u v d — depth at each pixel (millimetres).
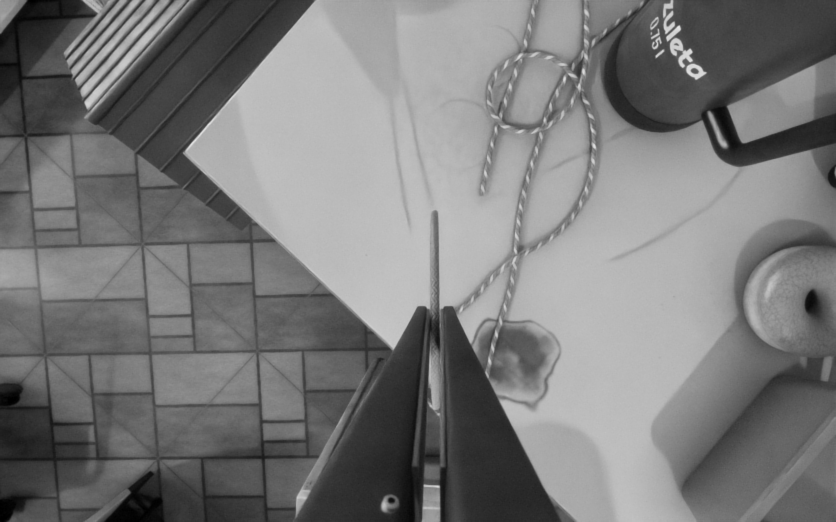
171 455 1337
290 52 356
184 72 768
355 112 358
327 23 354
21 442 1352
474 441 80
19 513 1369
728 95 262
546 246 360
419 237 363
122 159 1276
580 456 372
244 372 1309
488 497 66
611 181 354
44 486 1359
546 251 360
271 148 362
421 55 353
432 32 351
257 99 360
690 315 360
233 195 366
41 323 1321
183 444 1333
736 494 311
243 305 1294
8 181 1294
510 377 369
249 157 364
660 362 363
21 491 1363
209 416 1323
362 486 69
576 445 371
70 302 1313
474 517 63
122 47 797
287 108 360
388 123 357
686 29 238
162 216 1284
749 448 328
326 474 72
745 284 356
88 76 810
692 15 230
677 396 365
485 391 97
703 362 362
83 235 1297
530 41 349
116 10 864
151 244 1291
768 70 226
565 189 356
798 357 359
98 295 1309
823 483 363
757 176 350
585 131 352
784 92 344
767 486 293
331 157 361
